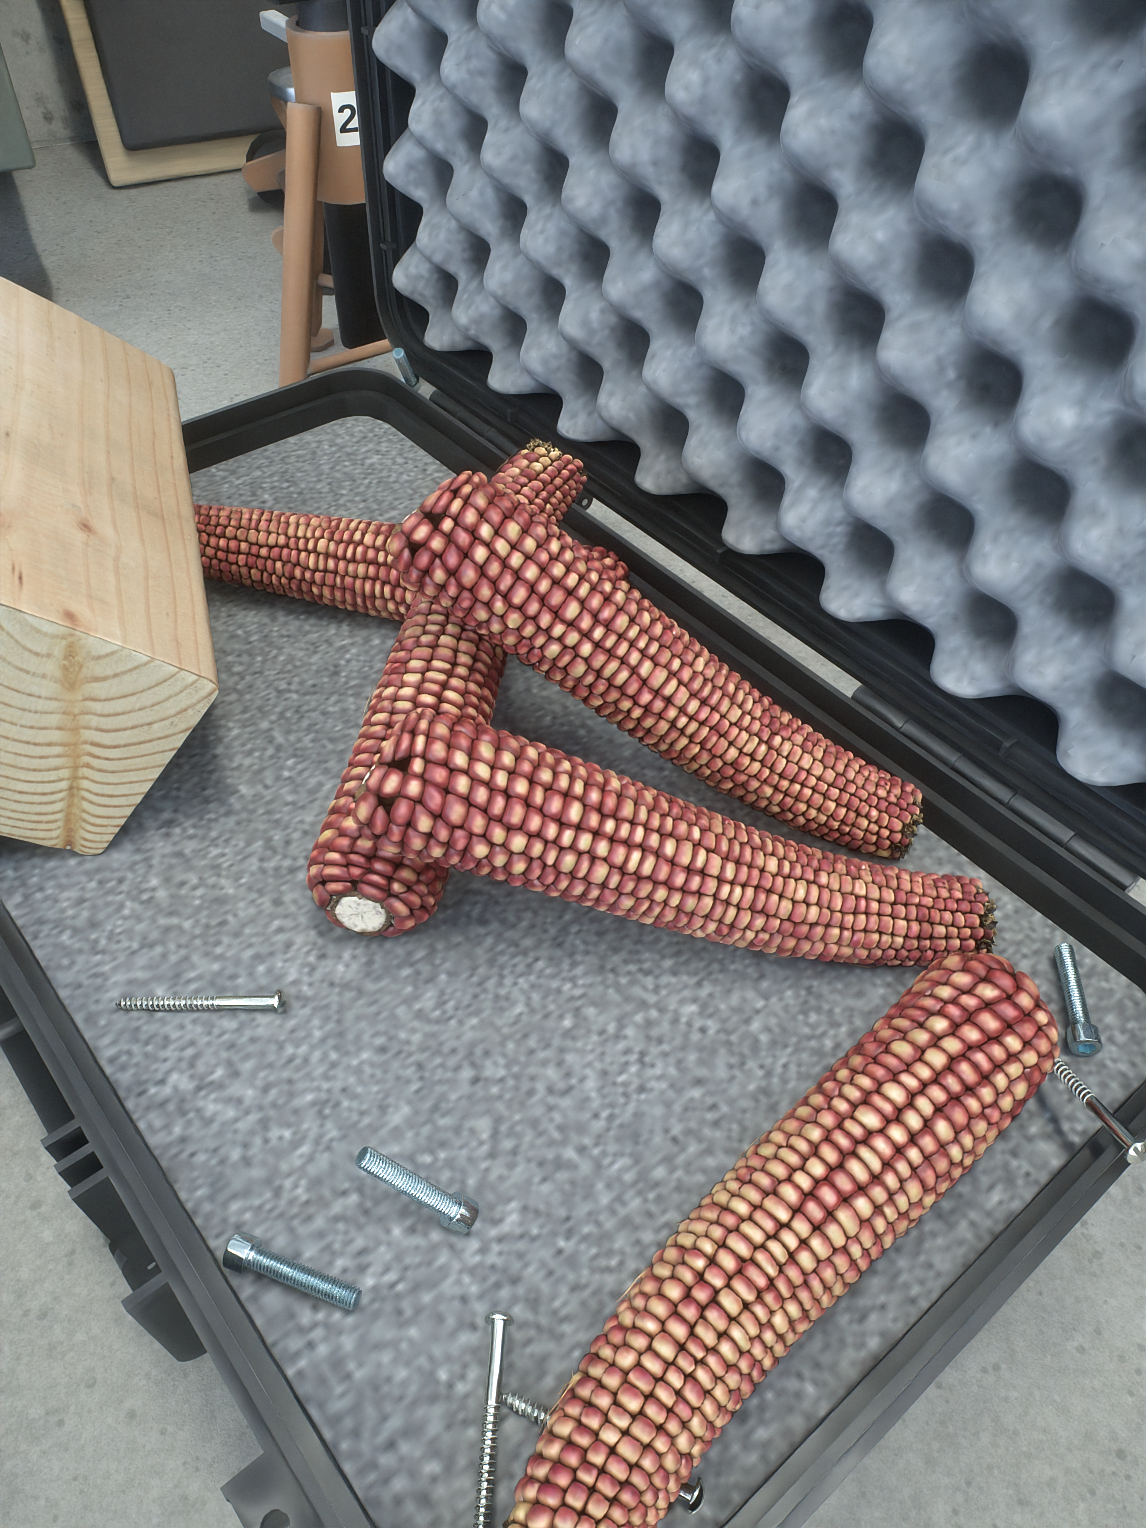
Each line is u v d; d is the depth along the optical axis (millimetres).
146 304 964
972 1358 411
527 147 462
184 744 434
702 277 418
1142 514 328
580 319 473
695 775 394
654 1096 339
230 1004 352
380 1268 304
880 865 365
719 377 447
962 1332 279
